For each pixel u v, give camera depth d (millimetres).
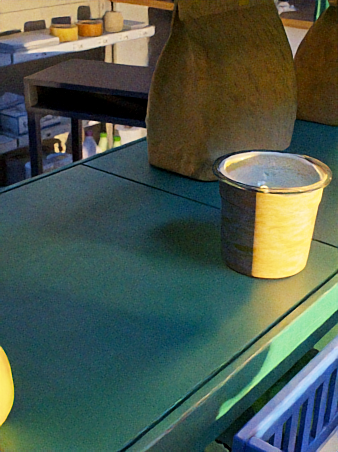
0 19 2798
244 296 684
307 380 625
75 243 777
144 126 2106
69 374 568
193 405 537
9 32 2852
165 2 3073
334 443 712
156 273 721
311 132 1160
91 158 1023
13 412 524
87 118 2166
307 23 2695
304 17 2777
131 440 502
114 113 2181
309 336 688
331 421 720
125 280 706
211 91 897
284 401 596
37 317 642
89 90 2124
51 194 899
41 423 514
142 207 869
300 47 1172
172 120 948
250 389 610
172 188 927
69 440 499
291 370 1022
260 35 978
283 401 595
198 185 939
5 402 493
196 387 558
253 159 751
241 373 585
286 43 1025
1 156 3007
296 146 1094
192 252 765
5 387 491
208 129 911
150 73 2282
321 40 1157
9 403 499
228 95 915
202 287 698
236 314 655
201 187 933
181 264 740
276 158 752
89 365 579
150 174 971
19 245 769
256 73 959
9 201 876
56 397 541
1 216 836
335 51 1150
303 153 1065
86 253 756
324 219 851
